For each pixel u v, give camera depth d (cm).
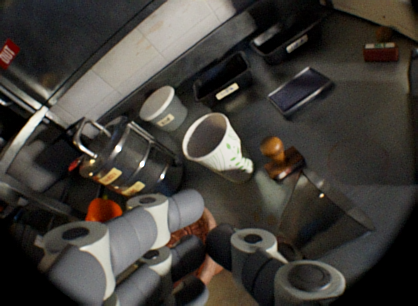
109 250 6.7
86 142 48.2
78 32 50.8
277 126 35.8
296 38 42.5
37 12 45.9
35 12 45.8
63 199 70.6
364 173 23.0
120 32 52.2
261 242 10.4
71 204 64.0
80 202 61.1
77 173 77.8
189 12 55.4
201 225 21.7
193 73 62.5
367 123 26.5
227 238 11.5
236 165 29.2
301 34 41.3
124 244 7.2
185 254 10.6
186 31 58.4
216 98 48.9
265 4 53.1
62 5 46.2
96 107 69.3
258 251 9.6
